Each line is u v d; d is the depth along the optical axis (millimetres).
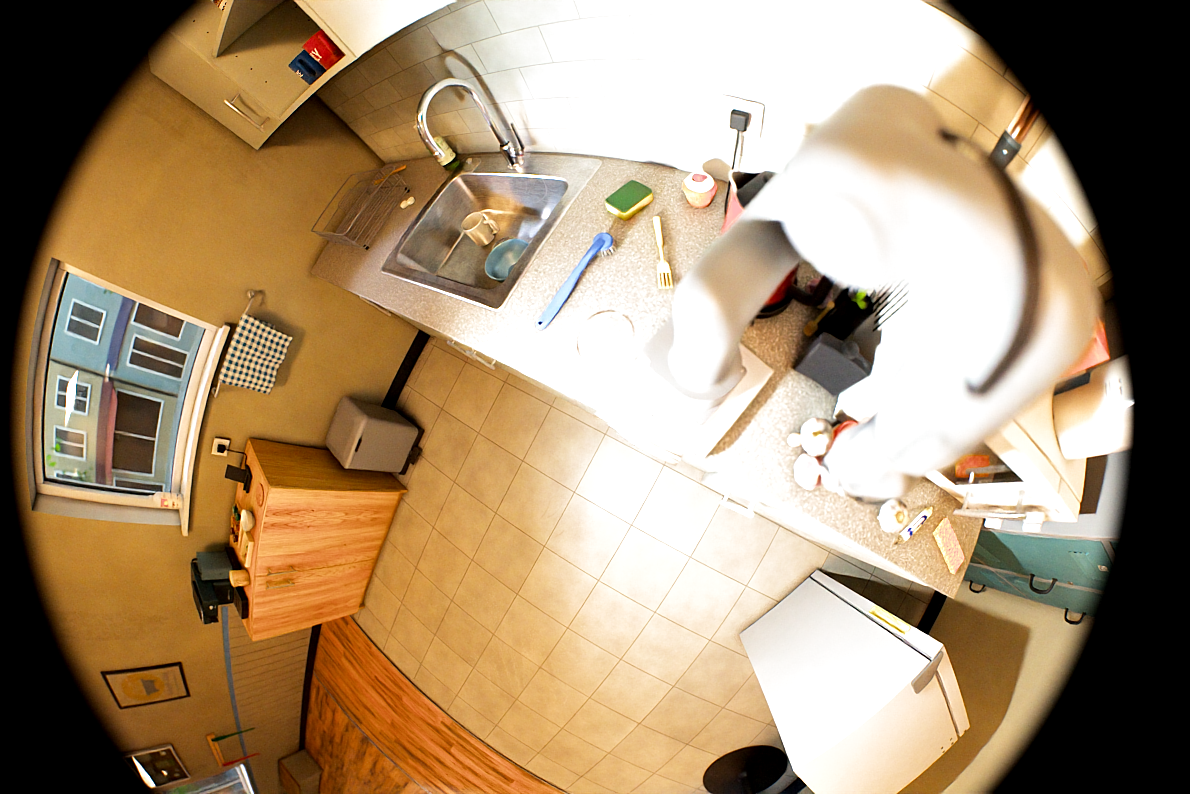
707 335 281
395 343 1708
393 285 808
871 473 201
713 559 1250
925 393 104
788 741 437
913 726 249
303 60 269
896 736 262
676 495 1349
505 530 1544
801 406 468
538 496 1527
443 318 717
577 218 662
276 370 1049
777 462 467
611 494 1431
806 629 808
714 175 576
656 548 1331
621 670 1256
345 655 1742
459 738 1386
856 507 407
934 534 331
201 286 643
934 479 335
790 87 273
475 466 1652
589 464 1484
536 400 1616
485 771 1291
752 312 264
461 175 835
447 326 708
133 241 298
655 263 588
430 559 1642
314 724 1778
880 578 967
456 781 1316
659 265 577
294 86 342
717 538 1263
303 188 830
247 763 958
